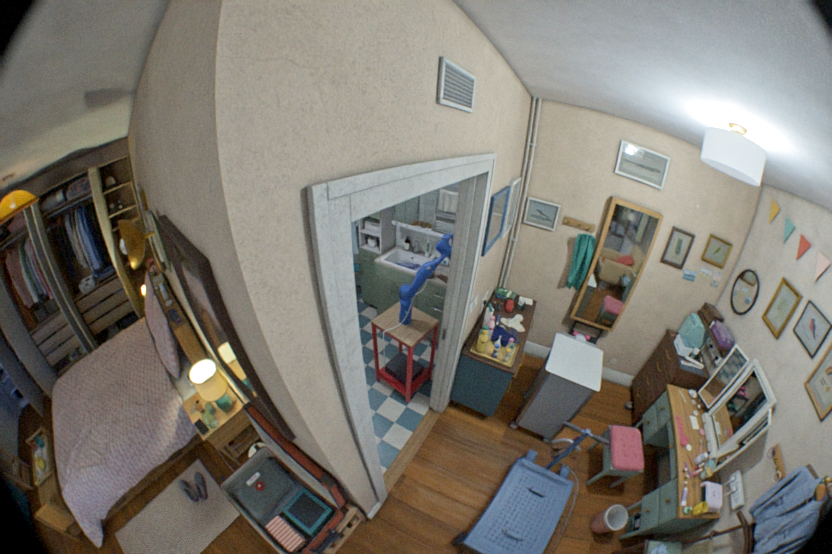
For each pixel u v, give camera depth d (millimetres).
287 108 281
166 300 1473
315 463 899
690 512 549
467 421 2119
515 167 1838
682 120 862
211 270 400
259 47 205
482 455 1823
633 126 1486
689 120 797
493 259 2016
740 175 519
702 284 1566
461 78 660
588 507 1279
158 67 297
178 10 181
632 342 2166
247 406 980
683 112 742
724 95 356
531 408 1830
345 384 589
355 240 3328
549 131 1876
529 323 2180
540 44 683
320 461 759
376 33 346
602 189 1845
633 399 2169
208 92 196
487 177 1186
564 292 2391
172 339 1438
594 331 2364
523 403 2168
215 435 1217
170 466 1127
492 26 619
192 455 1336
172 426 1195
